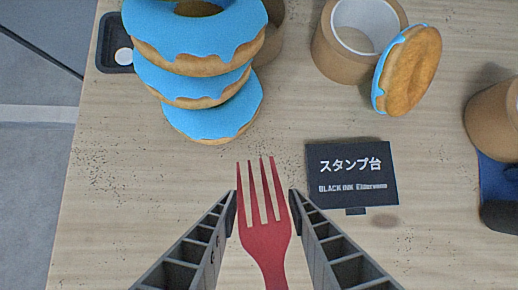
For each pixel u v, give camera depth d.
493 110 0.244
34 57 1.184
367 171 0.249
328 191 0.243
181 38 0.121
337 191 0.243
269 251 0.109
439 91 0.289
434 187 0.265
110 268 0.232
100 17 0.284
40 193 1.062
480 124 0.258
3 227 1.027
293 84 0.280
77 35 0.422
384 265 0.246
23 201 1.052
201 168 0.255
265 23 0.154
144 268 0.233
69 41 0.440
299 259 0.243
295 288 0.237
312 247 0.071
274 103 0.274
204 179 0.253
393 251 0.250
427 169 0.269
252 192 0.109
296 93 0.278
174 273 0.060
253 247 0.108
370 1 0.257
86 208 0.241
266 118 0.270
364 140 0.272
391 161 0.252
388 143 0.256
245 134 0.265
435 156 0.273
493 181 0.267
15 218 1.037
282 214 0.112
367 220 0.254
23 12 0.367
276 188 0.111
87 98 0.264
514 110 0.230
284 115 0.272
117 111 0.263
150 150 0.256
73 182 0.245
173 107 0.187
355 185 0.245
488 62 0.301
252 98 0.198
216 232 0.074
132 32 0.126
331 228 0.079
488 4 0.319
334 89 0.282
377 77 0.224
